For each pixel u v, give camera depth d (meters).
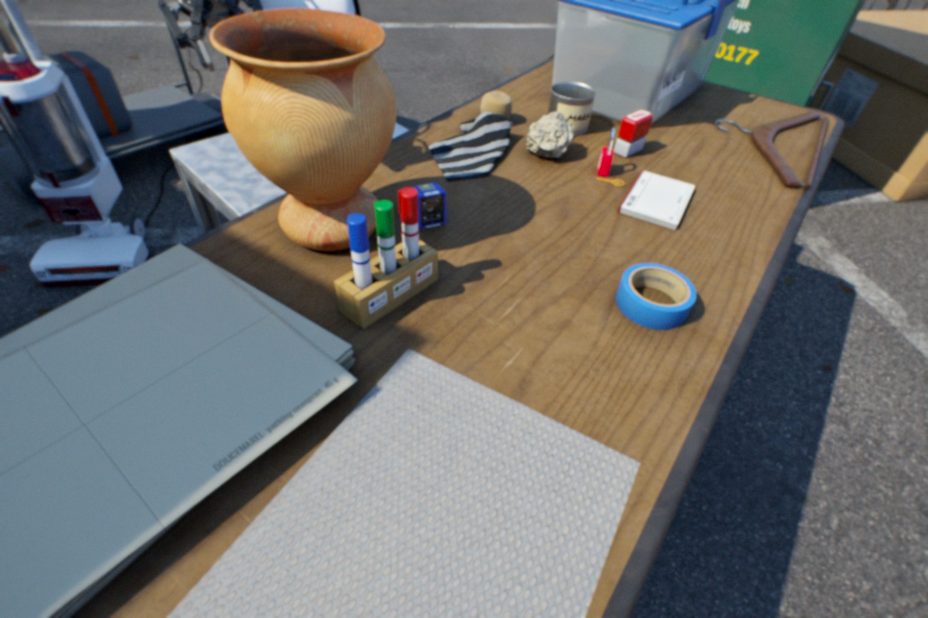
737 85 1.953
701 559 1.199
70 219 1.704
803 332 1.764
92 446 0.493
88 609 0.425
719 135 1.145
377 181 0.933
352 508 0.496
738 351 0.672
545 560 0.470
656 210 0.886
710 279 0.776
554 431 0.570
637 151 1.063
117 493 0.461
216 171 1.053
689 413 0.596
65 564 0.417
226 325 0.614
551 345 0.663
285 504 0.496
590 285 0.753
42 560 0.418
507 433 0.565
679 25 0.975
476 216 0.867
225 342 0.595
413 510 0.498
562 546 0.480
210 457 0.490
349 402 0.584
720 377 0.638
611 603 0.447
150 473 0.476
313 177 0.647
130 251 1.757
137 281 0.662
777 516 1.284
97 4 4.027
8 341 0.581
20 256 1.848
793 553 1.220
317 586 0.445
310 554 0.464
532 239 0.828
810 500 1.319
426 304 0.706
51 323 0.603
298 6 0.904
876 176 2.510
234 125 0.620
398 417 0.573
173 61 3.261
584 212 0.893
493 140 1.030
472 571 0.460
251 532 0.475
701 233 0.864
